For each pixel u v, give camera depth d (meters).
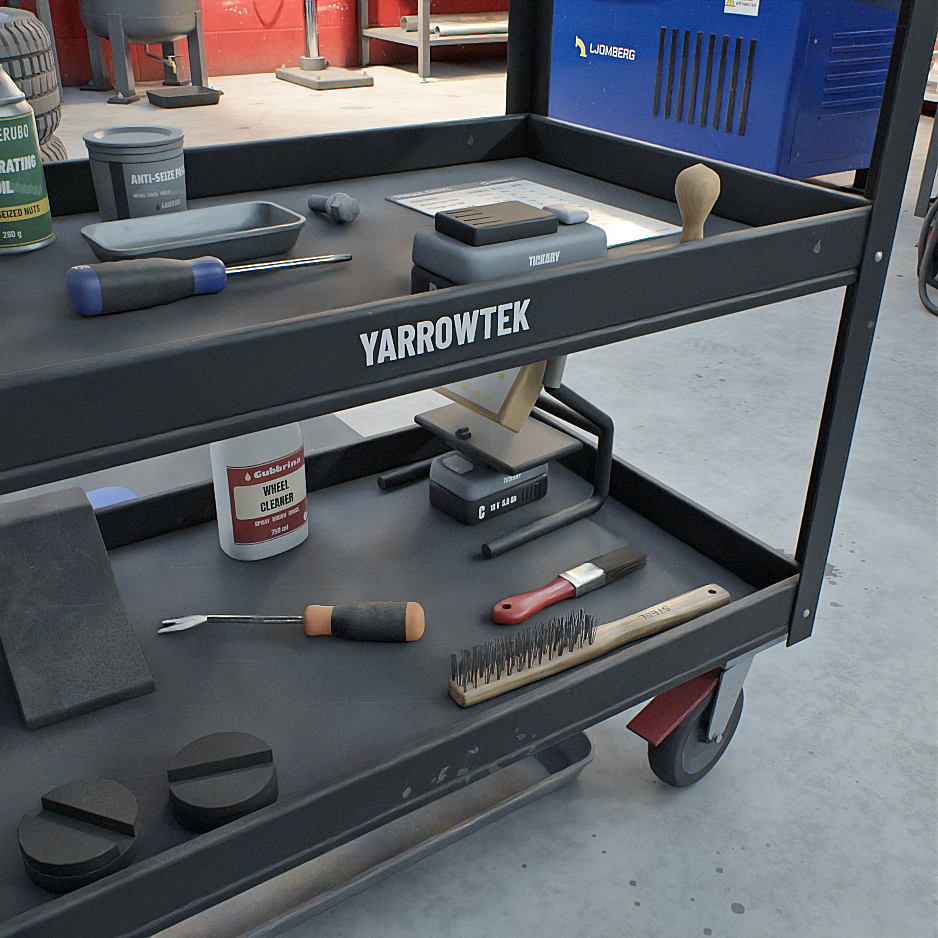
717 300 0.733
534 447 1.078
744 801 1.028
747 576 1.018
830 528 0.929
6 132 0.764
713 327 2.188
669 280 0.697
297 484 1.031
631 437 1.729
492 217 0.668
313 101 4.574
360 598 0.984
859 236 0.790
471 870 0.949
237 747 0.769
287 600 0.979
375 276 0.765
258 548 1.030
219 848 0.677
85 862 0.677
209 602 0.975
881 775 1.062
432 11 5.663
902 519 1.510
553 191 0.991
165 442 0.540
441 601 0.982
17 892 0.688
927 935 0.897
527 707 0.796
